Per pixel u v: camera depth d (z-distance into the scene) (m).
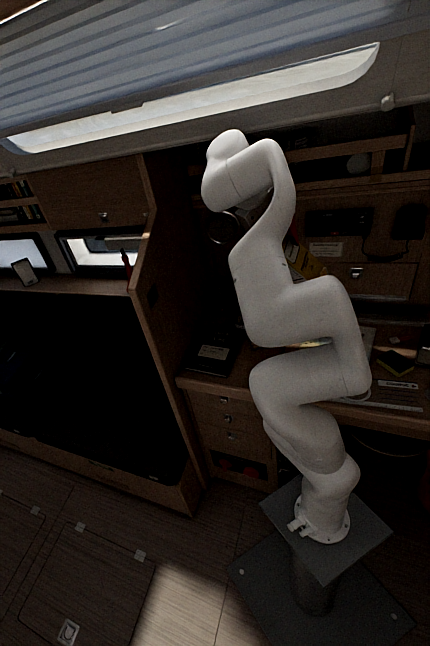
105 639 1.483
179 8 0.531
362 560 1.432
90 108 0.713
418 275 1.158
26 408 1.906
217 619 1.427
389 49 0.530
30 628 1.590
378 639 1.253
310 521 0.852
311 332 0.484
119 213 1.306
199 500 1.783
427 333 1.096
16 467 2.253
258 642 1.344
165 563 1.623
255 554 1.539
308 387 0.528
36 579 1.733
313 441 0.547
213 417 1.414
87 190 1.295
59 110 0.746
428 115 1.065
